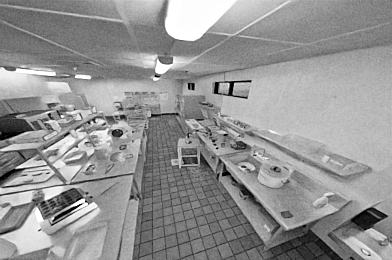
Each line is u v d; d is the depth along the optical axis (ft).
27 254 3.053
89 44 3.418
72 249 3.322
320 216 4.237
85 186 5.375
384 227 3.688
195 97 14.750
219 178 8.626
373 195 3.790
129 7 1.749
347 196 4.352
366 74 3.553
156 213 6.800
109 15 1.958
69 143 6.561
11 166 9.531
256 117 7.799
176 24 1.642
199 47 3.584
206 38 2.884
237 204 6.789
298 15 1.895
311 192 5.215
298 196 5.019
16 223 3.810
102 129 12.961
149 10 1.814
